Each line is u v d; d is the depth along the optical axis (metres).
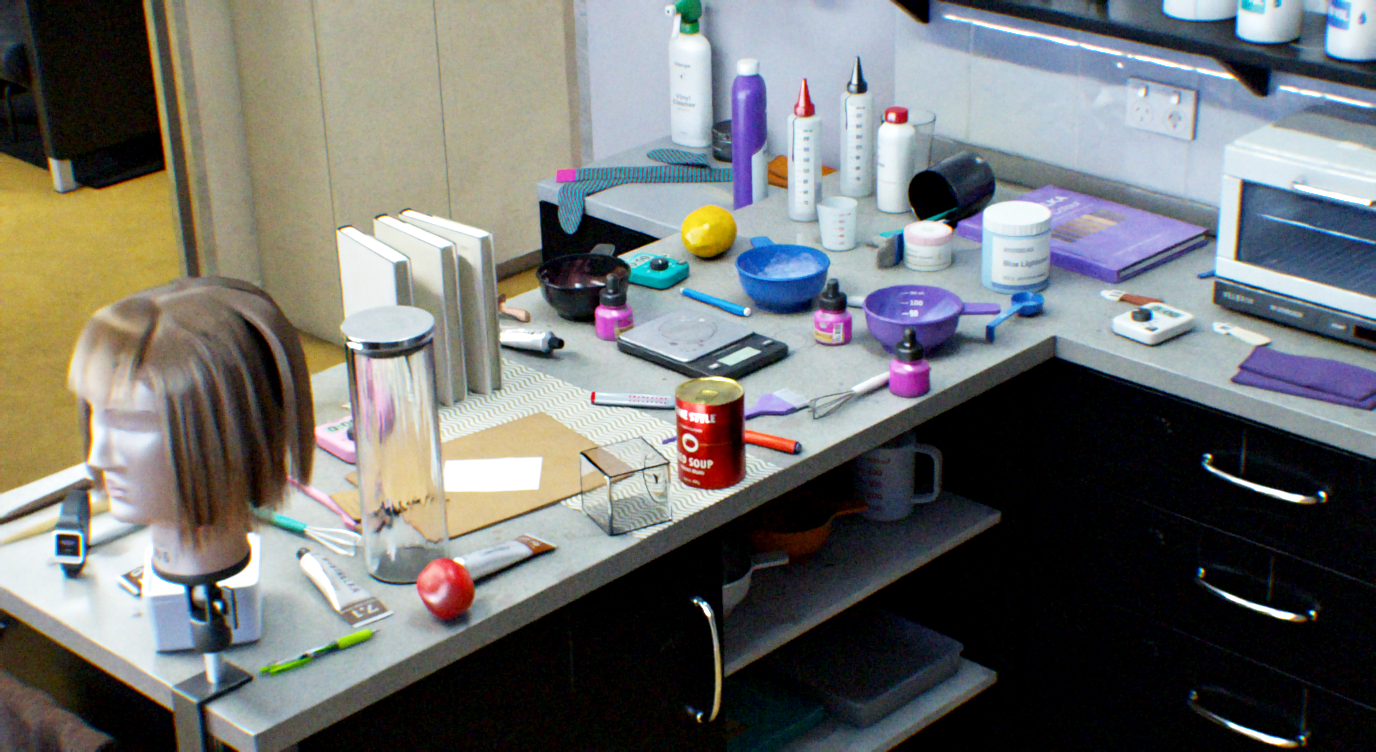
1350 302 3.116
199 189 5.454
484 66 5.533
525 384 3.108
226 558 2.367
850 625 3.585
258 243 5.609
